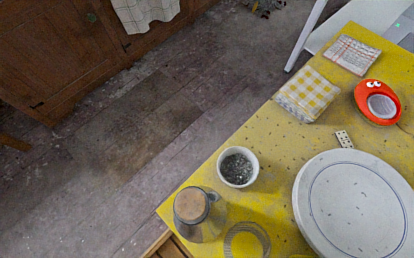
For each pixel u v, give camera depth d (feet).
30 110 3.741
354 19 4.385
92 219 3.627
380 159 1.493
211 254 1.399
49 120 4.152
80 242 3.489
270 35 5.259
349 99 1.854
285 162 1.639
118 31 3.968
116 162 4.024
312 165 1.491
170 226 1.470
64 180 3.901
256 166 1.489
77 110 4.486
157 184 3.847
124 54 4.420
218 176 1.603
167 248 3.406
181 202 0.580
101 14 3.545
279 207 1.509
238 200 1.532
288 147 1.687
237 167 1.572
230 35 5.285
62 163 4.031
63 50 3.486
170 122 4.342
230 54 5.037
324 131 1.737
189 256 3.358
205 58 5.001
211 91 4.630
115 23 3.821
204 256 1.395
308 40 4.173
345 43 2.075
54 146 4.178
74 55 3.673
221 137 4.196
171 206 1.522
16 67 3.158
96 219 3.626
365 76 1.949
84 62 3.893
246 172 1.543
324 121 1.773
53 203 3.743
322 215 1.402
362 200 1.436
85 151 4.116
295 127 1.755
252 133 1.739
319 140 1.707
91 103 4.550
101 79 4.419
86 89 4.312
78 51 3.678
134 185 3.845
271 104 1.845
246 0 5.726
